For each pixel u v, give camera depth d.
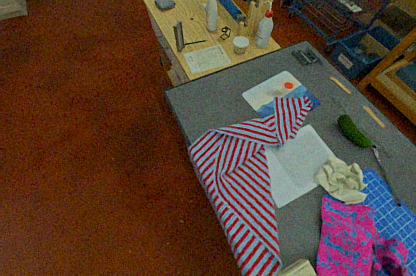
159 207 1.478
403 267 0.534
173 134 1.756
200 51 1.021
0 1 2.236
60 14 2.469
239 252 0.587
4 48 2.178
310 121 0.800
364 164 0.723
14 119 1.781
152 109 1.869
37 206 1.458
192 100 0.831
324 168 0.693
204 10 1.180
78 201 1.481
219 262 1.331
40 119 1.788
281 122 0.771
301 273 0.525
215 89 0.861
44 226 1.400
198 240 1.386
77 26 2.375
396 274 0.560
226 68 0.922
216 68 0.971
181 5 1.196
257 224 0.618
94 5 2.570
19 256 1.316
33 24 2.370
